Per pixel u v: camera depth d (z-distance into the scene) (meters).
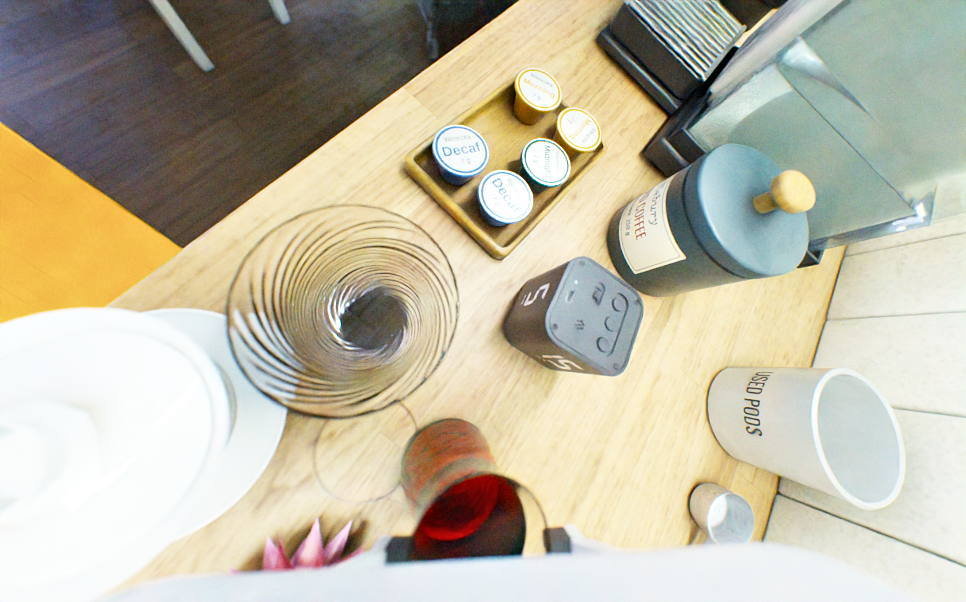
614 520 0.211
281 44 1.180
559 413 0.218
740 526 0.217
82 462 0.096
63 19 1.000
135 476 0.101
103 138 0.955
